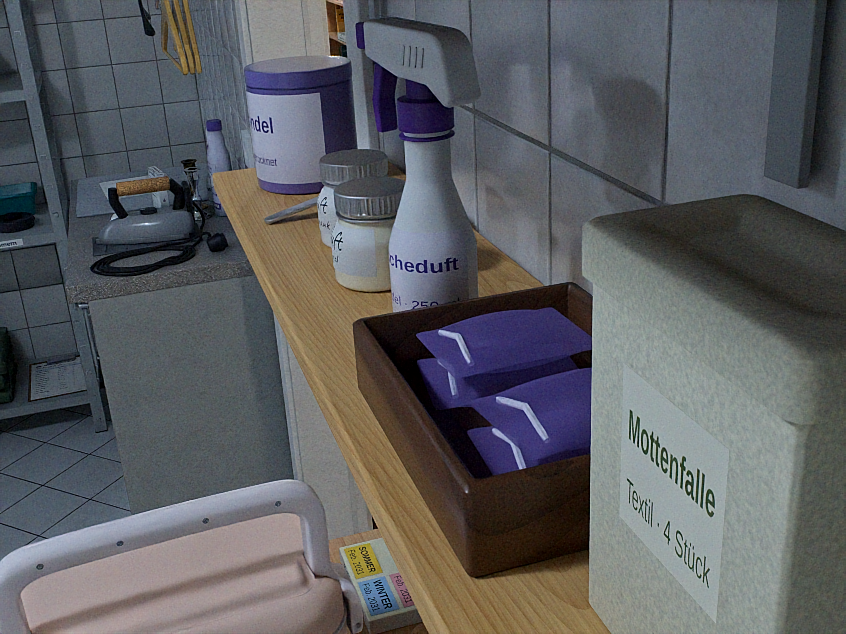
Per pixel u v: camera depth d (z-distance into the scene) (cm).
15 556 80.0
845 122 40.0
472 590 40.3
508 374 51.8
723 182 48.9
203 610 85.1
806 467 24.5
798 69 40.2
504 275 73.2
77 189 290.6
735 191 48.1
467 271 61.0
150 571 91.7
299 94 92.7
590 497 37.0
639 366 31.4
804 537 25.4
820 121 41.4
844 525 25.7
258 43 199.7
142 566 92.4
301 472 239.5
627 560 34.8
